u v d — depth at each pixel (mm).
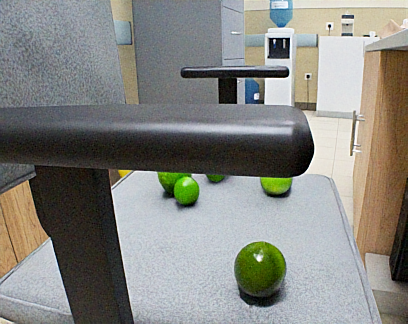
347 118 3452
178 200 503
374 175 921
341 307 299
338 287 325
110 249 192
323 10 3522
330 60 3287
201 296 328
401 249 819
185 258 384
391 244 964
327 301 307
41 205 521
